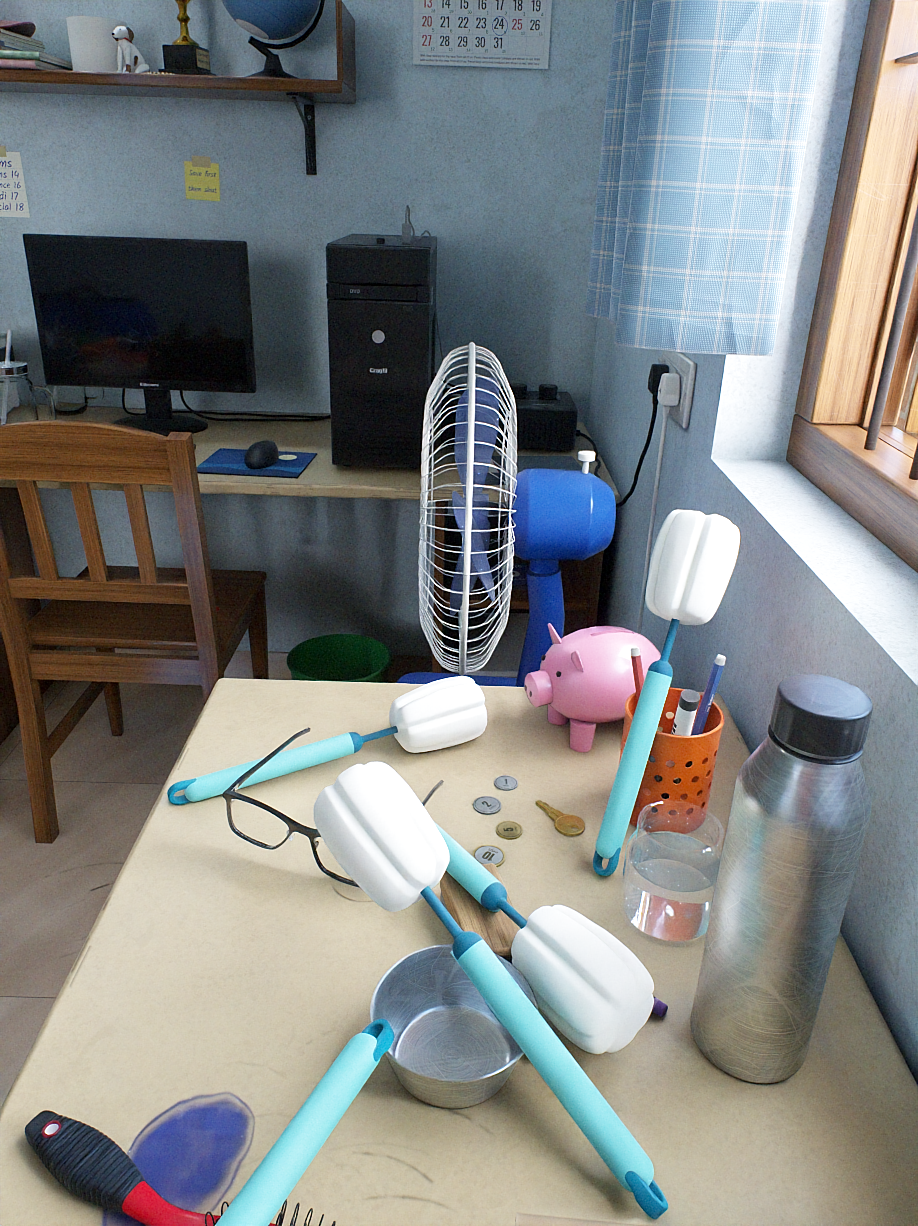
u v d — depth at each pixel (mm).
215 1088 544
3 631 1692
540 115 1933
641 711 721
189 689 2444
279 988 613
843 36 934
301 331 2123
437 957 595
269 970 626
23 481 1539
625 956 553
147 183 1993
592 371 2156
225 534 2336
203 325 1871
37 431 1490
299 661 2141
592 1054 573
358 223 2024
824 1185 501
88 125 1946
